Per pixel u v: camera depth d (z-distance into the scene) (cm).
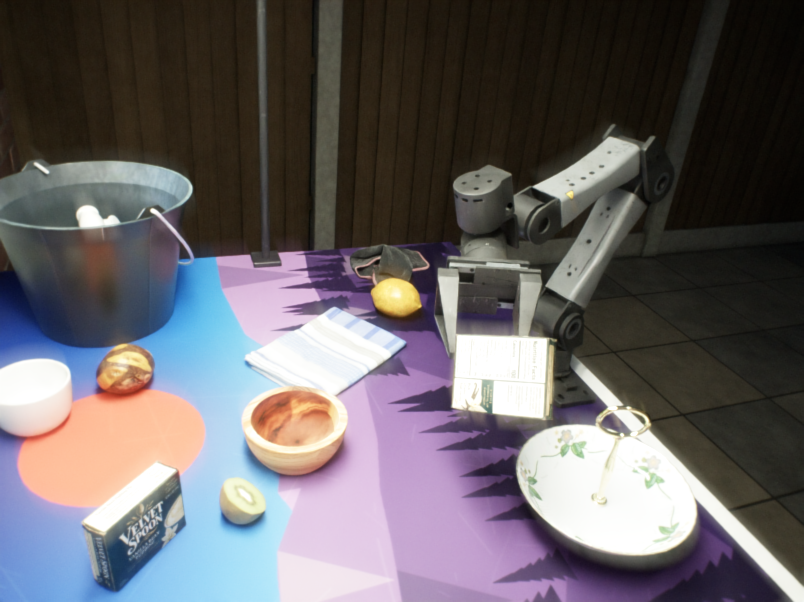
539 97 314.9
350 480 85.8
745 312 331.5
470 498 84.7
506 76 303.9
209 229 291.0
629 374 272.1
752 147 376.6
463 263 79.0
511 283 78.7
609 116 333.2
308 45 268.0
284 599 69.5
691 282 359.5
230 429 92.7
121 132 259.5
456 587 72.6
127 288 103.3
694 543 80.9
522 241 351.8
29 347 106.3
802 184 405.9
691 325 314.5
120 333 107.6
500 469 90.0
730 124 362.3
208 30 252.7
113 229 95.5
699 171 372.4
